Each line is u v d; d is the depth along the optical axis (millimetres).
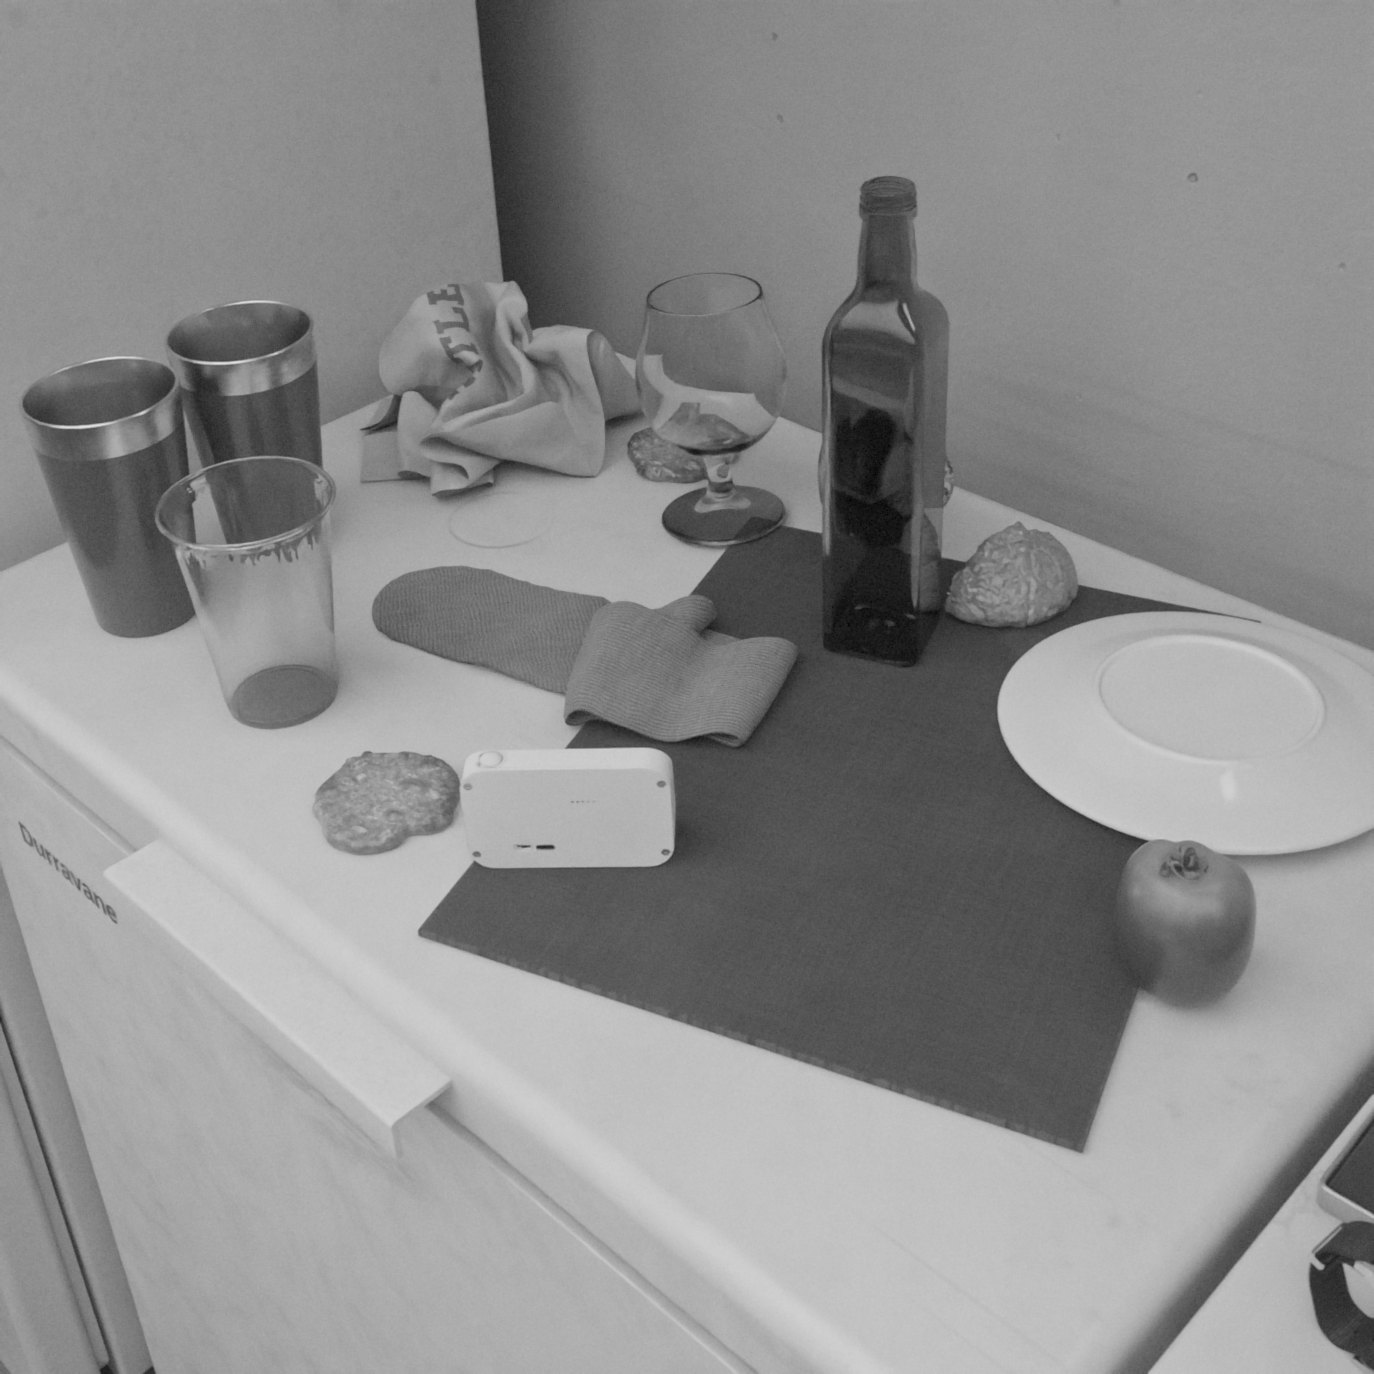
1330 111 1017
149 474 1028
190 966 892
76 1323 1487
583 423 1234
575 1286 805
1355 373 1070
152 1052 1133
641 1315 767
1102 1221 699
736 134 1358
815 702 985
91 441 1002
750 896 858
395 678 1034
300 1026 835
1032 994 795
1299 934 823
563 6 1439
